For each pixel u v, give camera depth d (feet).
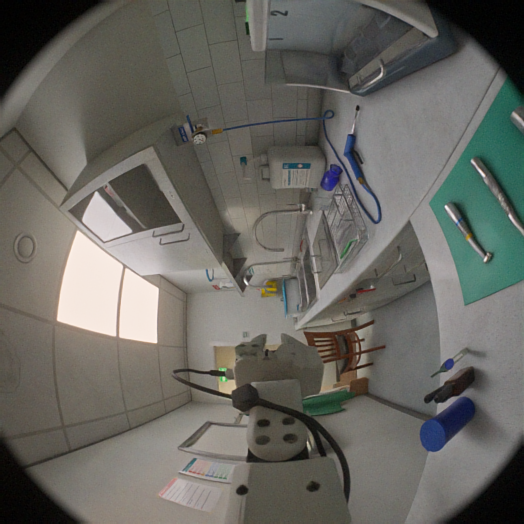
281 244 5.223
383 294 3.282
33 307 1.065
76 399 1.390
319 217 3.002
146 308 5.373
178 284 7.743
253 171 2.855
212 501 0.872
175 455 2.073
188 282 7.572
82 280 2.604
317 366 0.380
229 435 3.688
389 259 1.607
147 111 1.366
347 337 5.804
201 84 1.233
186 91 1.278
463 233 0.382
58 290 1.798
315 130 2.019
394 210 0.993
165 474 1.279
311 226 3.669
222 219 4.021
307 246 4.380
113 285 3.811
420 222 0.739
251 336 8.085
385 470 1.006
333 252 2.421
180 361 7.017
